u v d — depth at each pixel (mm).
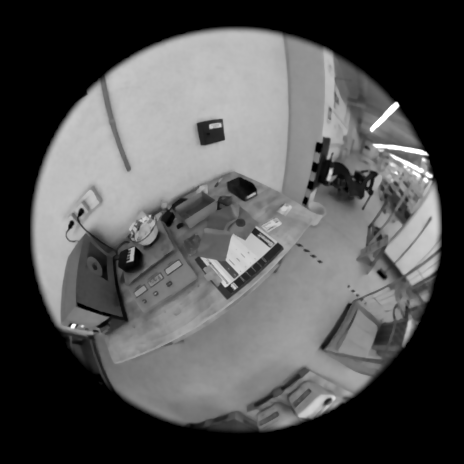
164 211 752
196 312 390
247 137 900
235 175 985
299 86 524
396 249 698
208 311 393
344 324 656
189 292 443
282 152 1328
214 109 560
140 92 192
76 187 229
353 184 1473
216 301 419
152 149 514
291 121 994
